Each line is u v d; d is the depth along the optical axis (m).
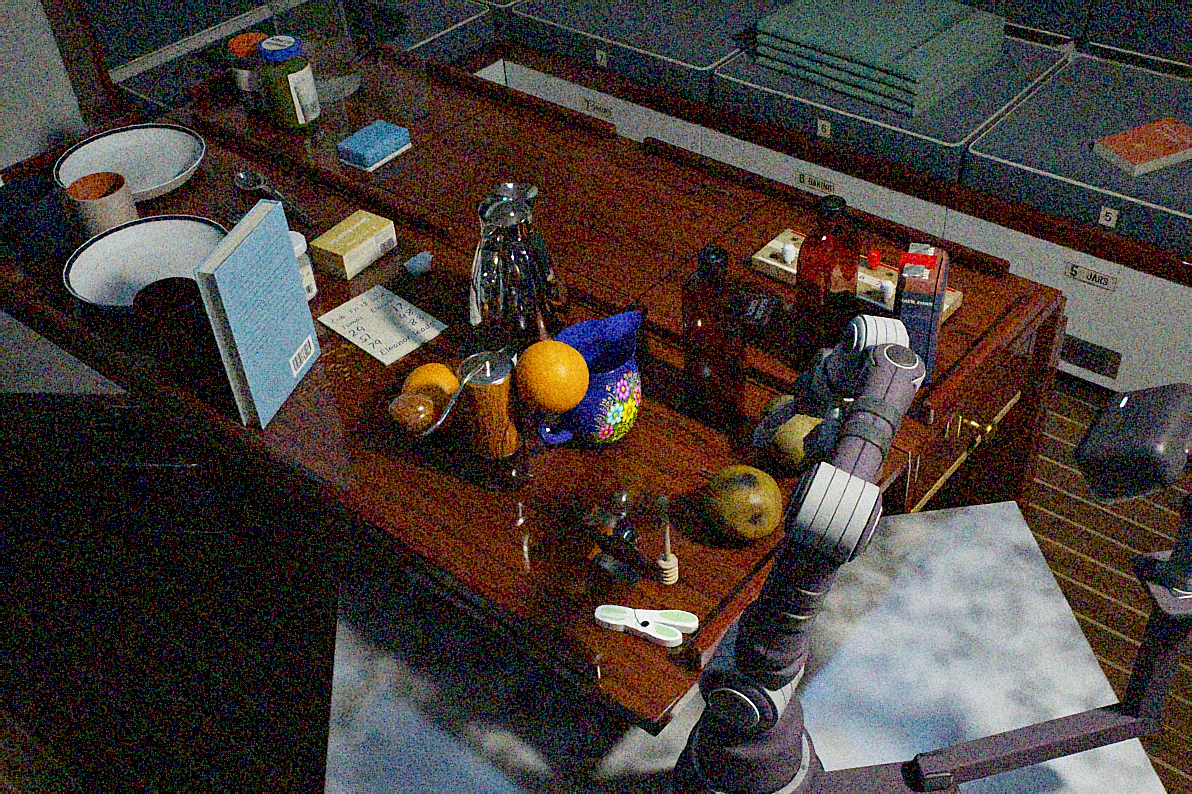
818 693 1.303
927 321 1.424
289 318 1.512
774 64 2.754
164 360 1.573
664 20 3.000
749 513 1.265
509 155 1.965
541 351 1.290
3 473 2.349
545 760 1.258
